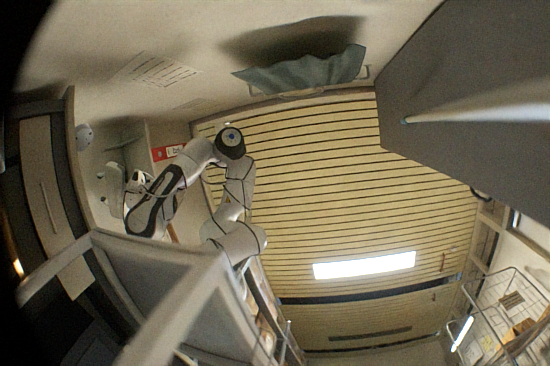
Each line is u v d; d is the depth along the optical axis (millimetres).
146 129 692
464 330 2265
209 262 198
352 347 3269
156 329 94
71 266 153
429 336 3444
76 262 173
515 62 174
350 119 2131
